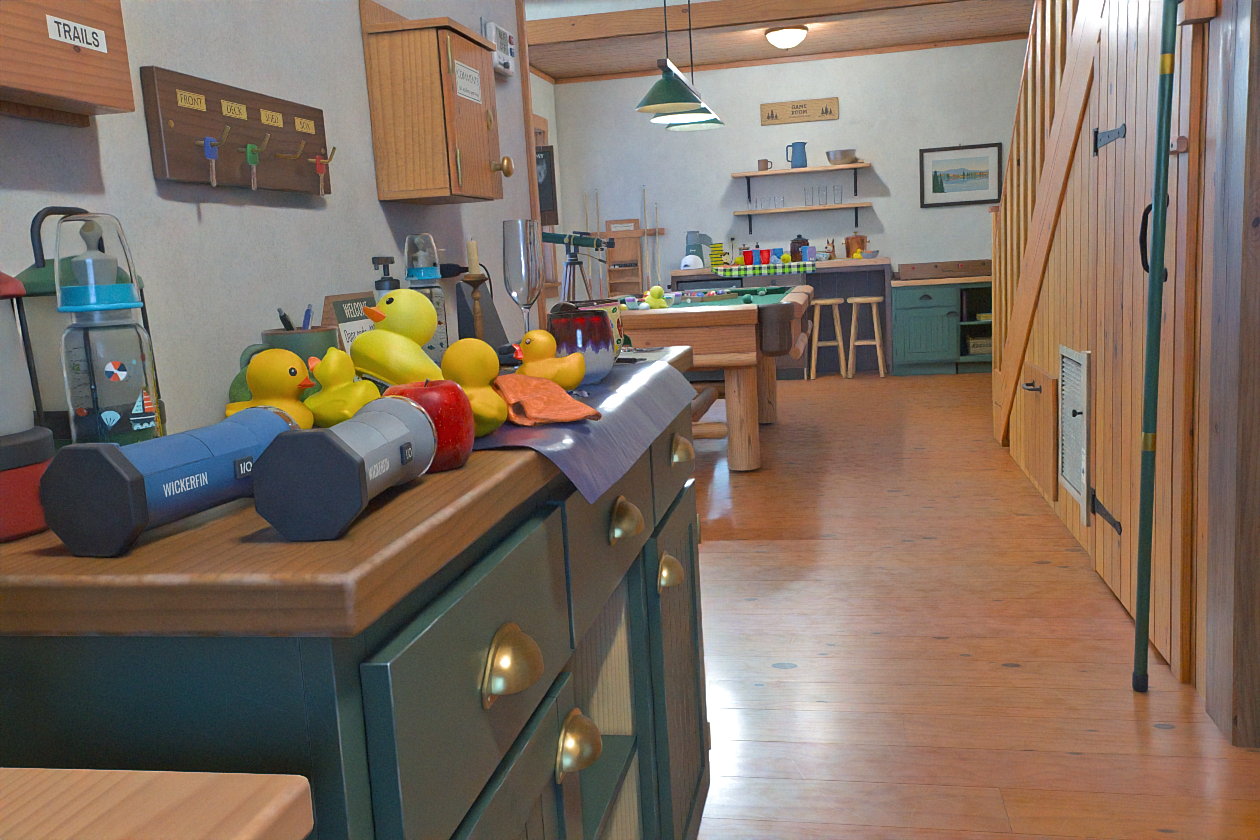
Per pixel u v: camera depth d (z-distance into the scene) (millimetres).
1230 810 2002
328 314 1323
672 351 1763
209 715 617
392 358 1164
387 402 782
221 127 1208
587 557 1090
